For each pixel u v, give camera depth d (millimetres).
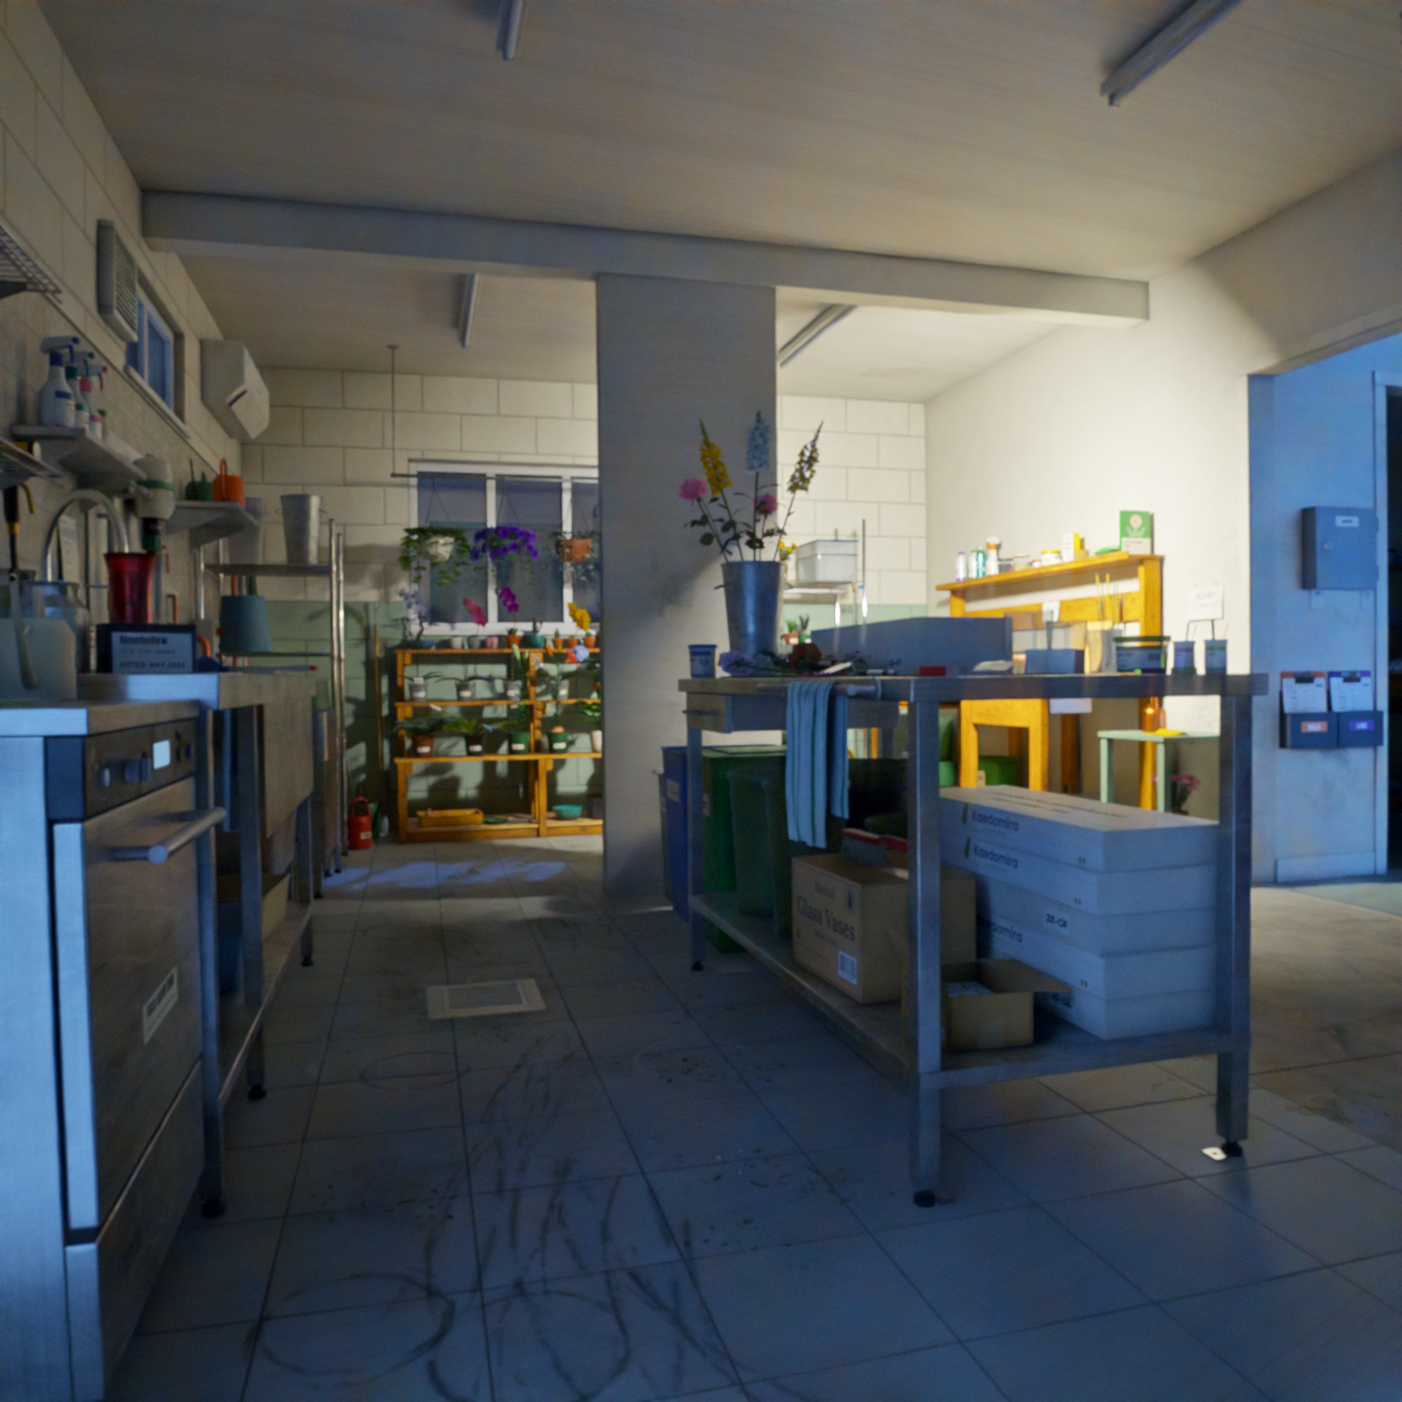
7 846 1118
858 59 3142
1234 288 4451
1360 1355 1353
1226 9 2746
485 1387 1328
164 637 1862
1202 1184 1835
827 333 5720
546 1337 1432
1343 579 4424
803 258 4542
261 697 2197
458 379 6444
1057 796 2443
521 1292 1541
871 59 3143
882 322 5546
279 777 2522
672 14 2915
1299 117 3464
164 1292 1537
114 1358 1191
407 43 3028
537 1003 2926
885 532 7163
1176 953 1936
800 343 5689
